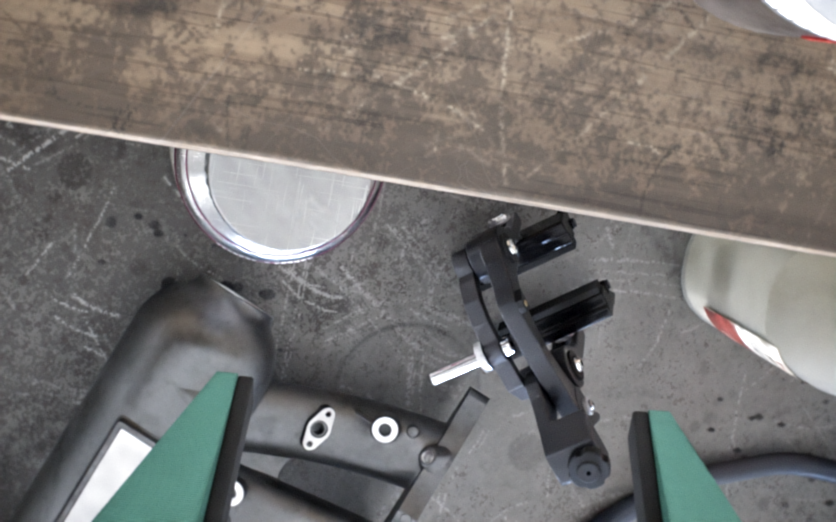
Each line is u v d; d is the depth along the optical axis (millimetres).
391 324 630
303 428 584
